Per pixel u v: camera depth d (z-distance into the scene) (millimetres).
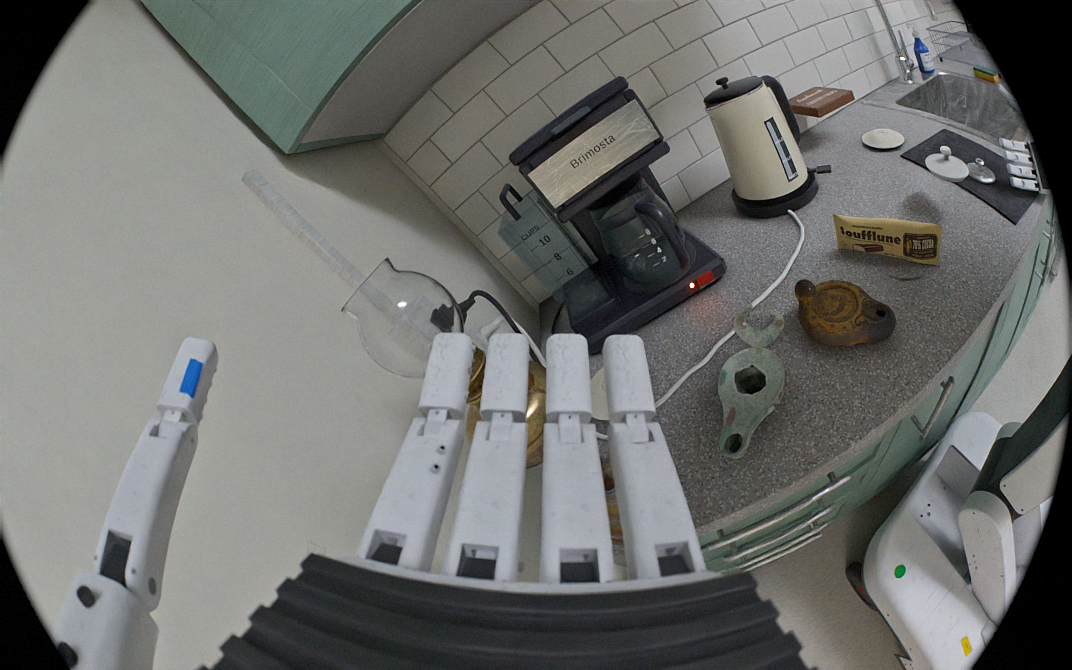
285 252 276
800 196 366
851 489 372
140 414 106
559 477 72
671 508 62
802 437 227
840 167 343
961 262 119
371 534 58
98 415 76
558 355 101
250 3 151
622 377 95
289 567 148
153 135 140
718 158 555
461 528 61
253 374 199
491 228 689
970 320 101
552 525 61
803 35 309
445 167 603
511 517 63
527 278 764
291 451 198
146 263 135
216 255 201
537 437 200
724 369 299
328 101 280
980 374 189
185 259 171
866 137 295
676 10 362
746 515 245
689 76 452
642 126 311
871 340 200
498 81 493
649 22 391
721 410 314
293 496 181
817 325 247
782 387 237
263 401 197
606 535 58
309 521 181
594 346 509
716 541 303
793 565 609
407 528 60
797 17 282
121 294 110
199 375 65
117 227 109
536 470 456
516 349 103
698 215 580
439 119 539
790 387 265
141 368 116
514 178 619
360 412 273
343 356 287
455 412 96
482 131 558
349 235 378
